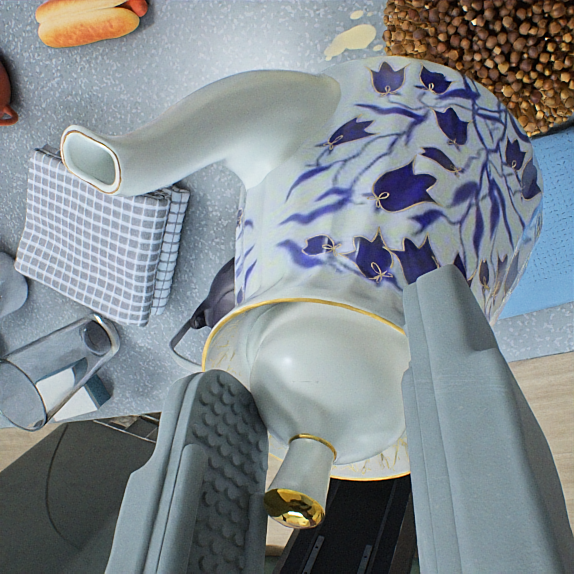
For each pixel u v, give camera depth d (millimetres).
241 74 155
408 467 140
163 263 546
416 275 128
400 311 118
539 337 463
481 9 285
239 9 448
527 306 446
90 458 1688
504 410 69
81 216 512
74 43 486
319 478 111
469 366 77
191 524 93
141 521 94
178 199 517
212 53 472
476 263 139
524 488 60
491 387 72
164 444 107
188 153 128
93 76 525
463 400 73
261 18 444
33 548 1339
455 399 74
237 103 144
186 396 115
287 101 154
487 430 68
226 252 548
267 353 127
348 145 147
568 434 1459
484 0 279
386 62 170
